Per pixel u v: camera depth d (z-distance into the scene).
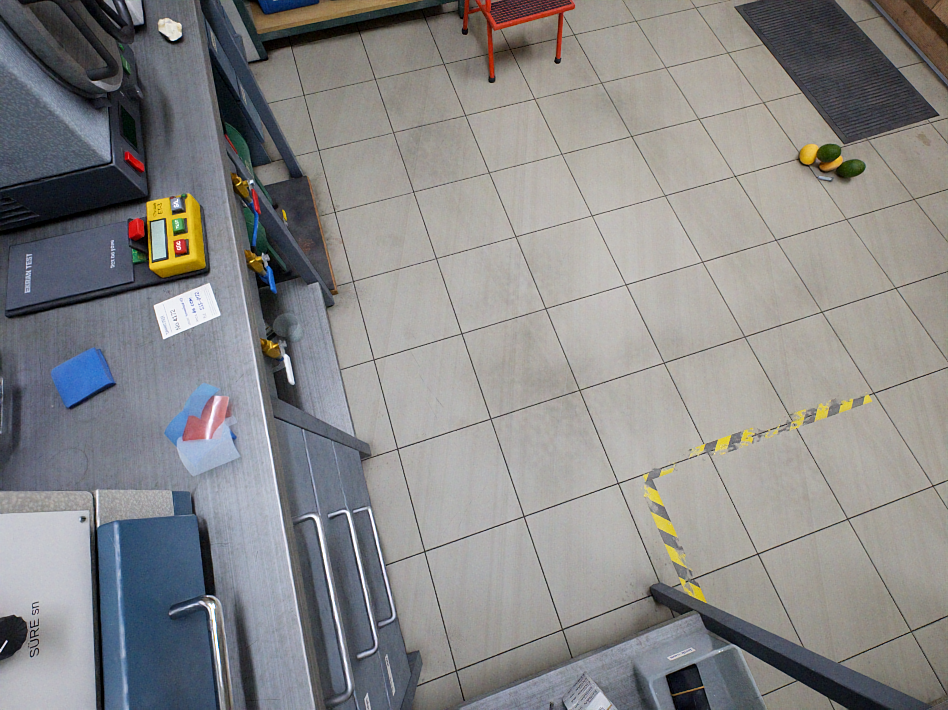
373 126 1.822
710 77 1.938
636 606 1.252
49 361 0.588
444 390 1.454
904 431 1.427
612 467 1.379
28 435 0.556
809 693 1.188
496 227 1.666
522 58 1.963
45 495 0.342
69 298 0.606
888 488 1.367
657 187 1.737
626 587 1.268
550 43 1.996
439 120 1.837
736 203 1.716
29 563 0.312
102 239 0.633
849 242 1.663
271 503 0.532
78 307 0.615
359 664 0.708
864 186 1.751
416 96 1.880
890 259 1.641
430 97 1.879
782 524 1.329
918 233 1.680
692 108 1.877
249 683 0.472
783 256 1.639
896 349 1.521
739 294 1.585
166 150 0.707
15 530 0.310
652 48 1.992
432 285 1.582
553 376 1.474
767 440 1.412
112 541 0.371
